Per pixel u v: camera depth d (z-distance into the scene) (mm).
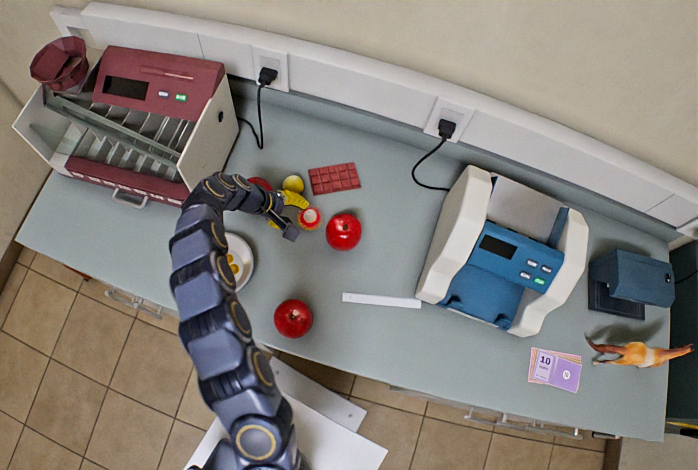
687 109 580
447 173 944
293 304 719
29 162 1578
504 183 749
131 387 1500
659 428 740
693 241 893
